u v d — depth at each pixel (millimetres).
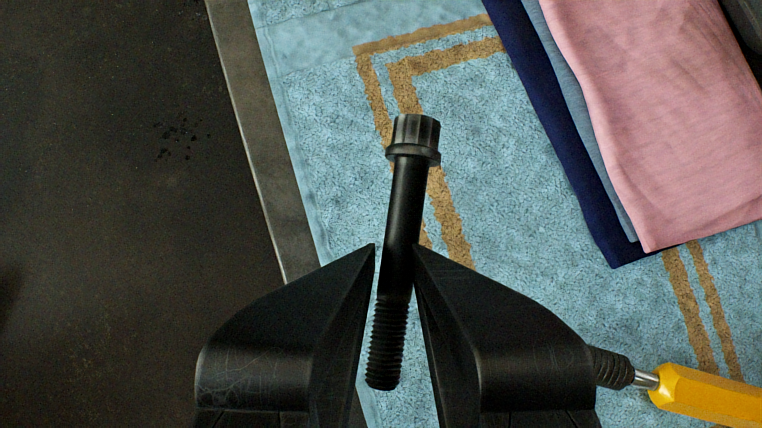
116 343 1092
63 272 1117
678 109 271
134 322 1104
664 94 273
